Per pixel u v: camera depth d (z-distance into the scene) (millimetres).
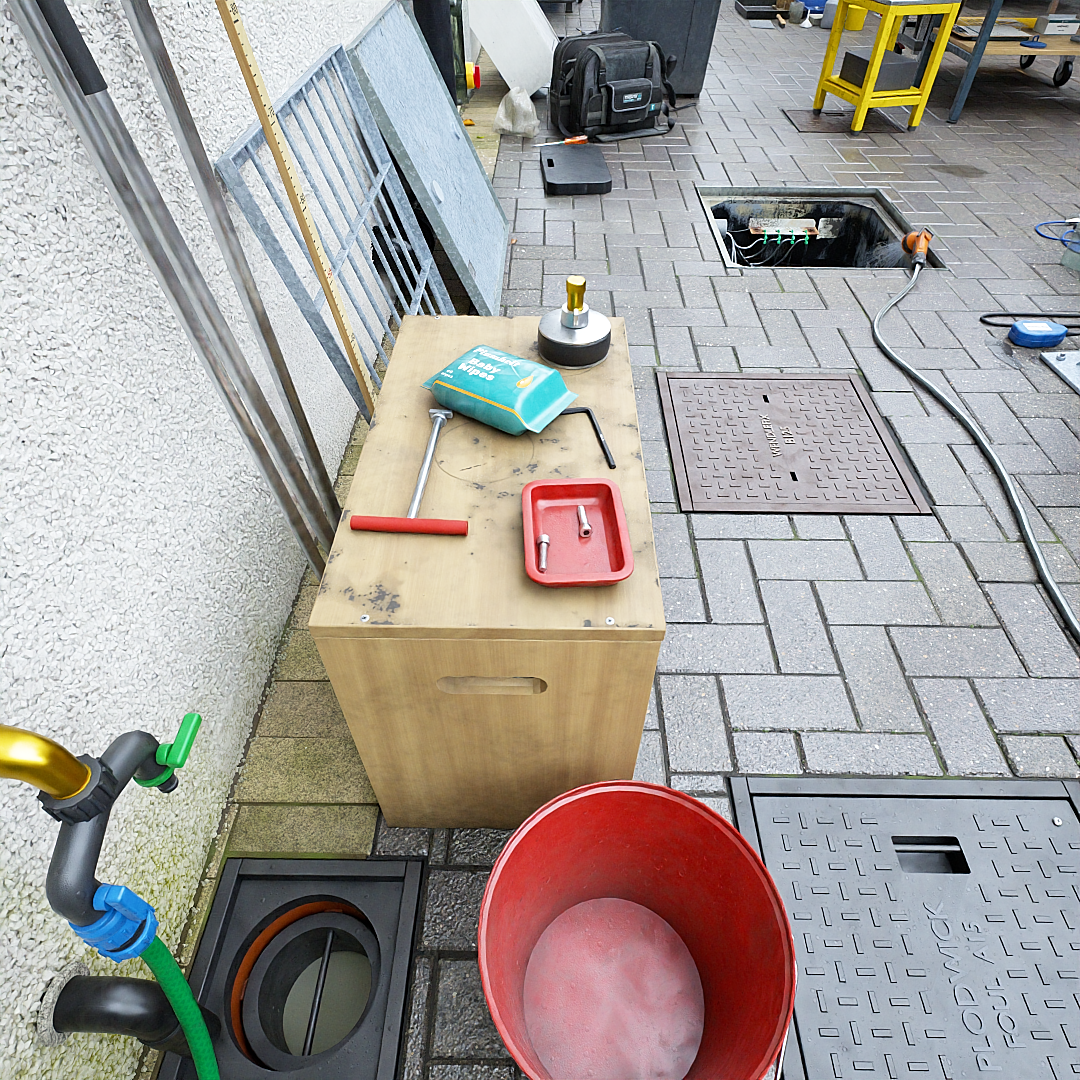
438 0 2047
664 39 3238
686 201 2504
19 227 580
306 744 1025
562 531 697
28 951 601
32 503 600
